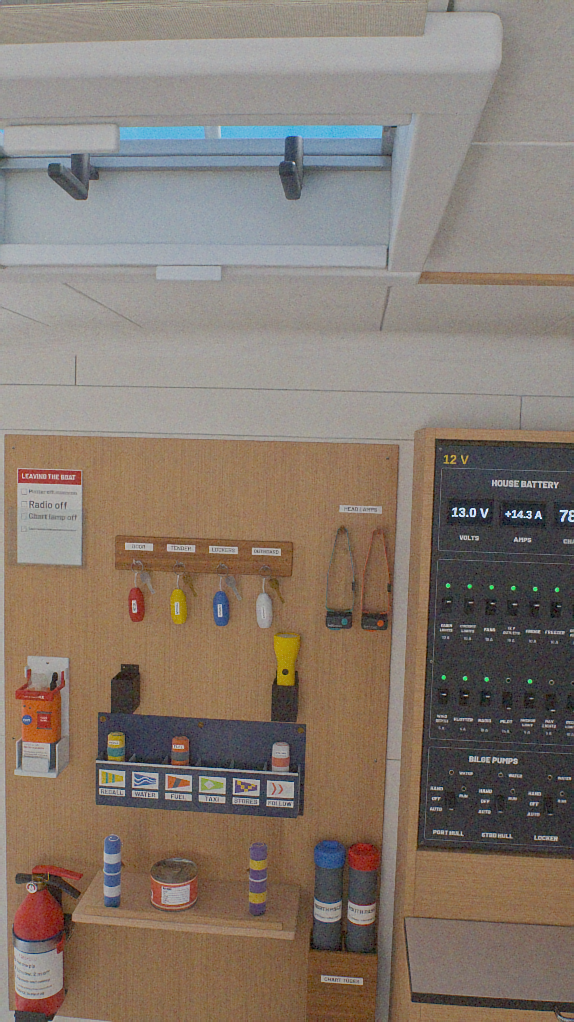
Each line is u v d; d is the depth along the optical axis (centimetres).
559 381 174.7
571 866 154.1
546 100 56.6
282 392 180.0
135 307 150.2
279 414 180.4
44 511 184.6
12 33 45.7
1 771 192.4
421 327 164.8
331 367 178.7
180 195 101.3
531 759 153.2
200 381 181.4
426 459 150.6
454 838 155.6
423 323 159.6
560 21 45.9
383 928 187.2
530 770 153.4
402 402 177.9
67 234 102.9
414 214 75.3
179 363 181.5
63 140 55.8
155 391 182.4
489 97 56.5
